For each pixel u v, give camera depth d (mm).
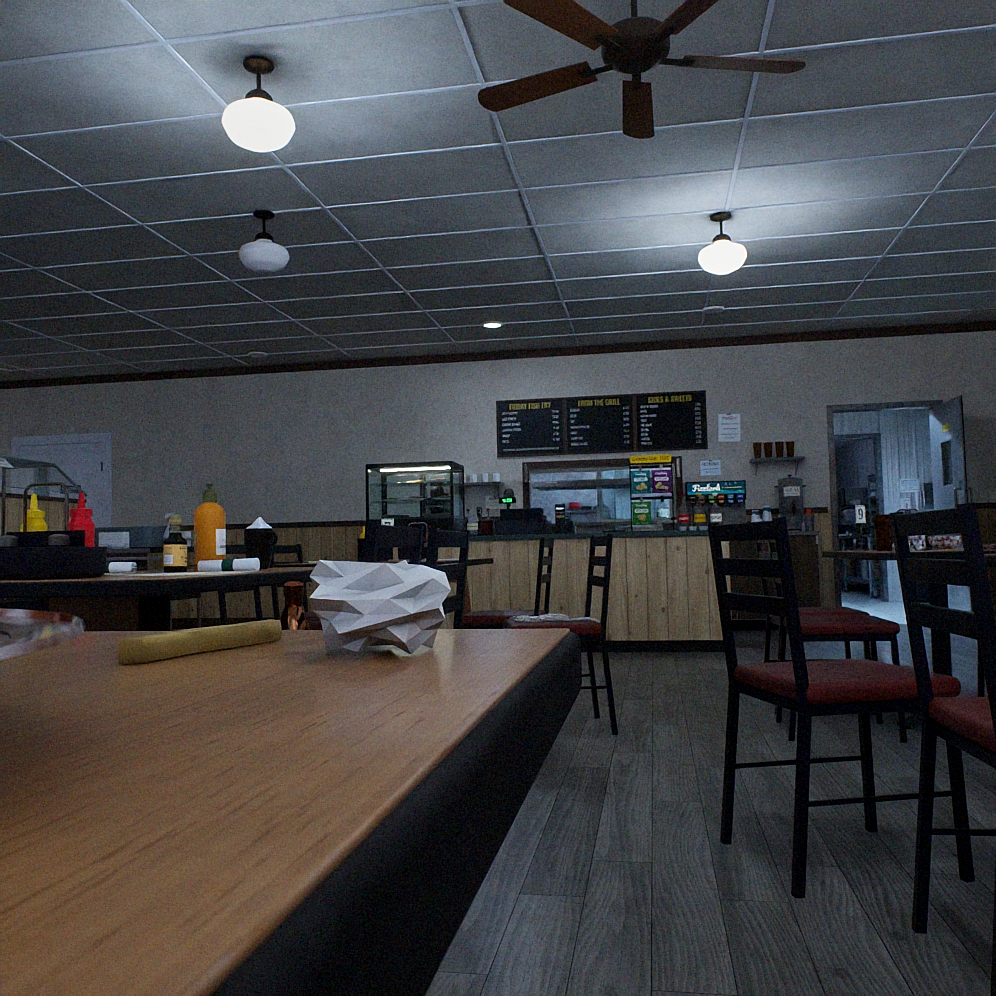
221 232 5879
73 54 3760
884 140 4744
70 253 6218
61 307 7540
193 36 3660
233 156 4766
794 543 8303
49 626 186
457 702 223
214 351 9275
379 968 111
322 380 9866
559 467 9339
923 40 3806
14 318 7850
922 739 1842
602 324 8507
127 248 6143
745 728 3878
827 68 4013
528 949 1776
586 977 1655
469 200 5433
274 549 4754
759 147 4795
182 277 6804
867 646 4145
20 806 137
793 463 8944
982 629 1479
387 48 3778
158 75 3951
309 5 3471
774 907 1956
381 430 9714
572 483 9102
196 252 6253
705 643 6716
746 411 9053
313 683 261
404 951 122
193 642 345
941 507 8527
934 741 1824
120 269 6585
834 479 8855
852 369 8898
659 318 8330
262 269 5490
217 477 10015
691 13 3006
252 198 5331
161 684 266
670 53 3864
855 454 16654
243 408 10010
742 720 4057
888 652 6450
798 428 8955
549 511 12805
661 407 9182
